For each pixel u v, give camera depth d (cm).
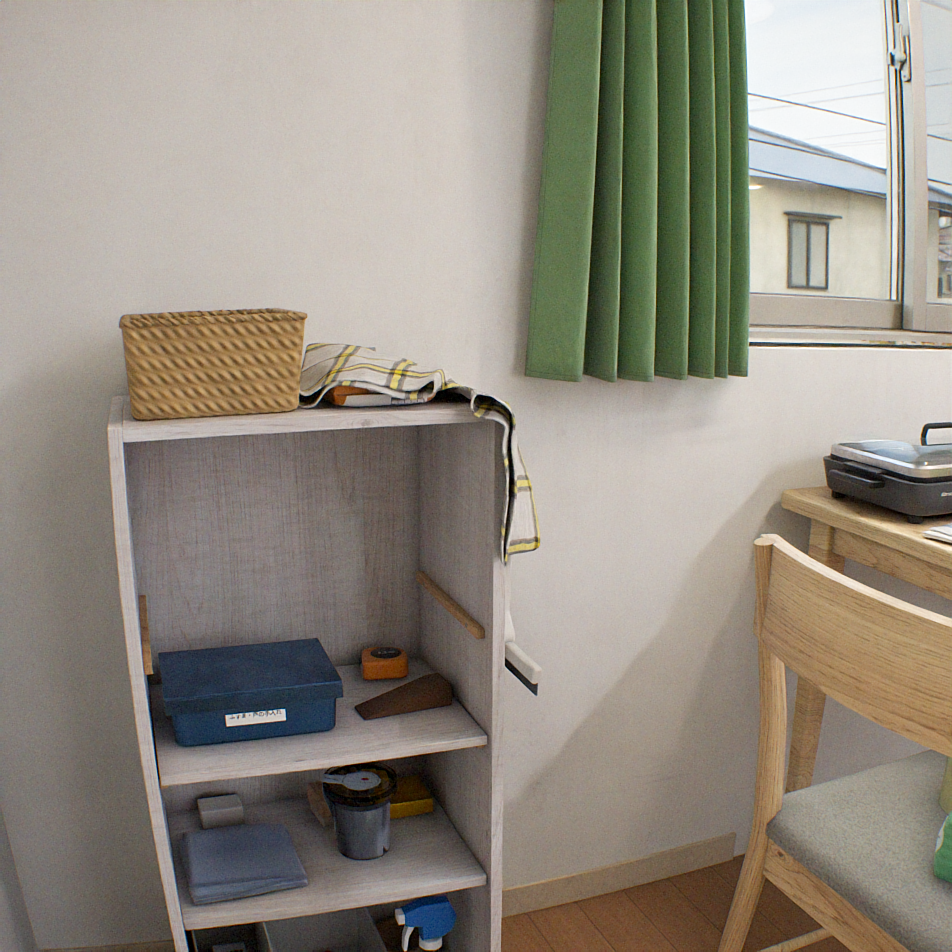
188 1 111.5
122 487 93.0
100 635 124.3
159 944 134.8
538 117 131.0
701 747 162.8
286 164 120.8
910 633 77.3
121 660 125.9
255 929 135.5
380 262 127.8
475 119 128.0
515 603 144.6
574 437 142.6
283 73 118.0
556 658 149.0
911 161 162.3
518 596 144.6
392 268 128.5
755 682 164.0
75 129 110.3
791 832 103.4
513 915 155.9
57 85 108.1
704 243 134.8
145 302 118.2
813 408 156.8
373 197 125.6
